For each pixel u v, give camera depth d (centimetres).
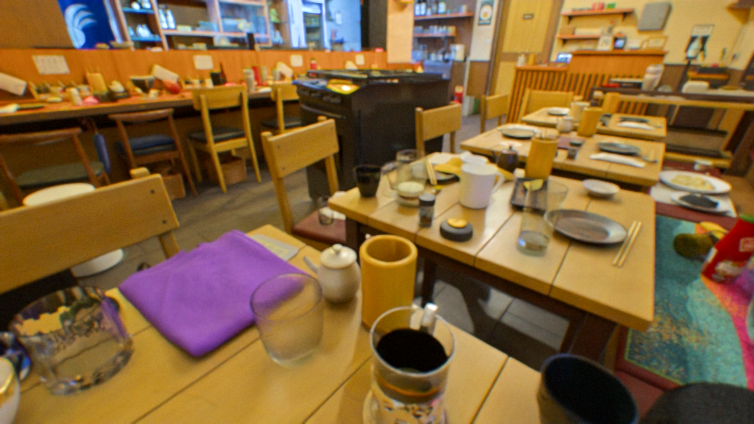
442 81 185.8
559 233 70.7
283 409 35.5
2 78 199.2
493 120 562.9
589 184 92.0
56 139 162.3
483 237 69.0
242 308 46.8
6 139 152.6
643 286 54.7
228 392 37.3
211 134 246.8
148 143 228.9
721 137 200.9
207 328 44.0
